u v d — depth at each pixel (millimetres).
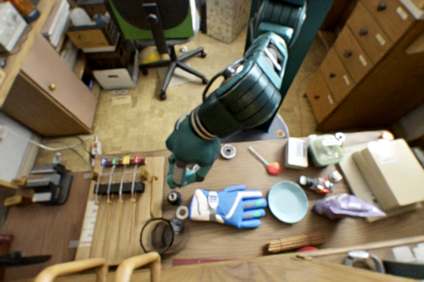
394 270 341
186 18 1122
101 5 1388
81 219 586
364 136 700
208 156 309
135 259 174
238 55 1858
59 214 592
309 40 637
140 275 322
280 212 576
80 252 512
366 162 597
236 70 229
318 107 1387
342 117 1314
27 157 1307
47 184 551
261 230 558
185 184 370
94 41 1276
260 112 223
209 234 553
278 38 338
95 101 1518
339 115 1285
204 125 282
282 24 367
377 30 865
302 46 663
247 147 677
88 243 522
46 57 1059
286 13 360
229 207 549
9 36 836
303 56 693
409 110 1311
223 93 233
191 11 1088
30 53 958
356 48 995
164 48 1192
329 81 1238
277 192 603
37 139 1398
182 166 308
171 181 365
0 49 826
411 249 375
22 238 560
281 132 1183
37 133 1402
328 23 1972
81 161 1363
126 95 1628
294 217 563
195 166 630
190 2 1044
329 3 530
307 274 216
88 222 546
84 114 1365
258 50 269
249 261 354
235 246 539
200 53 1867
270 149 674
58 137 1441
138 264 176
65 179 631
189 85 1683
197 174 373
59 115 1228
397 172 548
